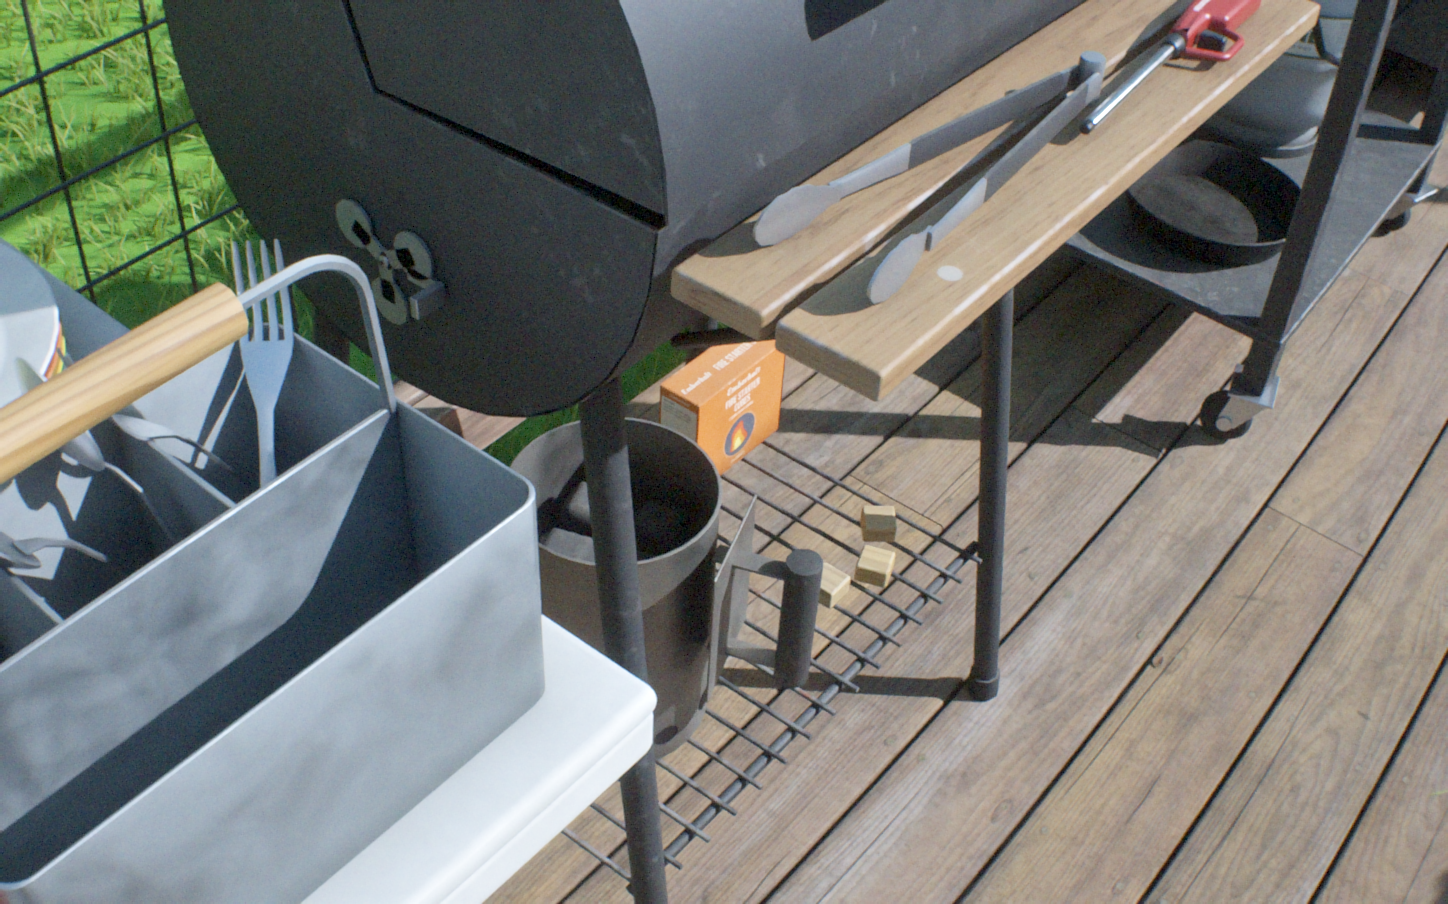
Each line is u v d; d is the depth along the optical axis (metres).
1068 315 2.143
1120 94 0.865
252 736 0.506
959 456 1.911
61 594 0.631
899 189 0.799
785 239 0.759
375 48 0.793
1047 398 2.003
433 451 0.624
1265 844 1.492
